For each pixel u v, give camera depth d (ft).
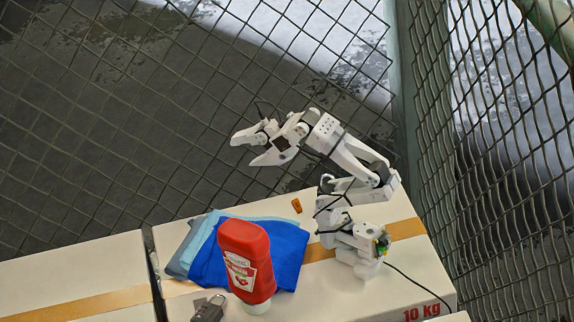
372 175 5.017
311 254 5.615
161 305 6.231
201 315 5.260
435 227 6.891
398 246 5.574
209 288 5.504
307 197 6.022
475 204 5.322
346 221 5.420
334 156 5.055
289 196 6.052
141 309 5.440
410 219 5.738
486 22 4.411
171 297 5.484
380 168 5.047
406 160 6.515
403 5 5.806
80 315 5.458
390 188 5.048
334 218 5.360
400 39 5.939
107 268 5.745
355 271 5.396
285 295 5.385
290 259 5.513
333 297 5.325
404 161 6.585
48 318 5.470
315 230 5.775
